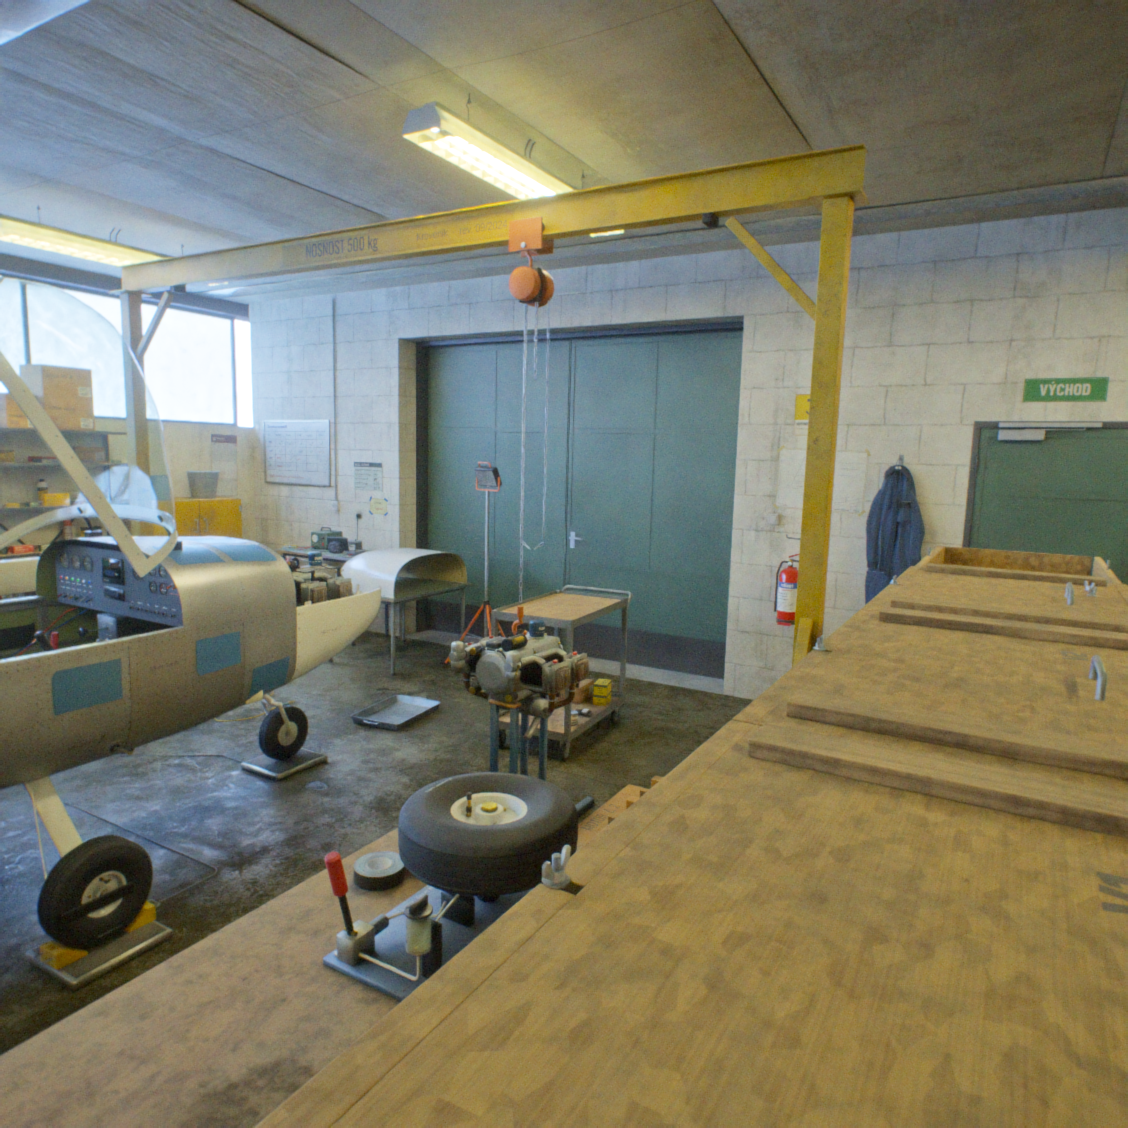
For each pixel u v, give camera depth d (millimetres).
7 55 2995
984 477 4875
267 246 4278
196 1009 1275
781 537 5549
